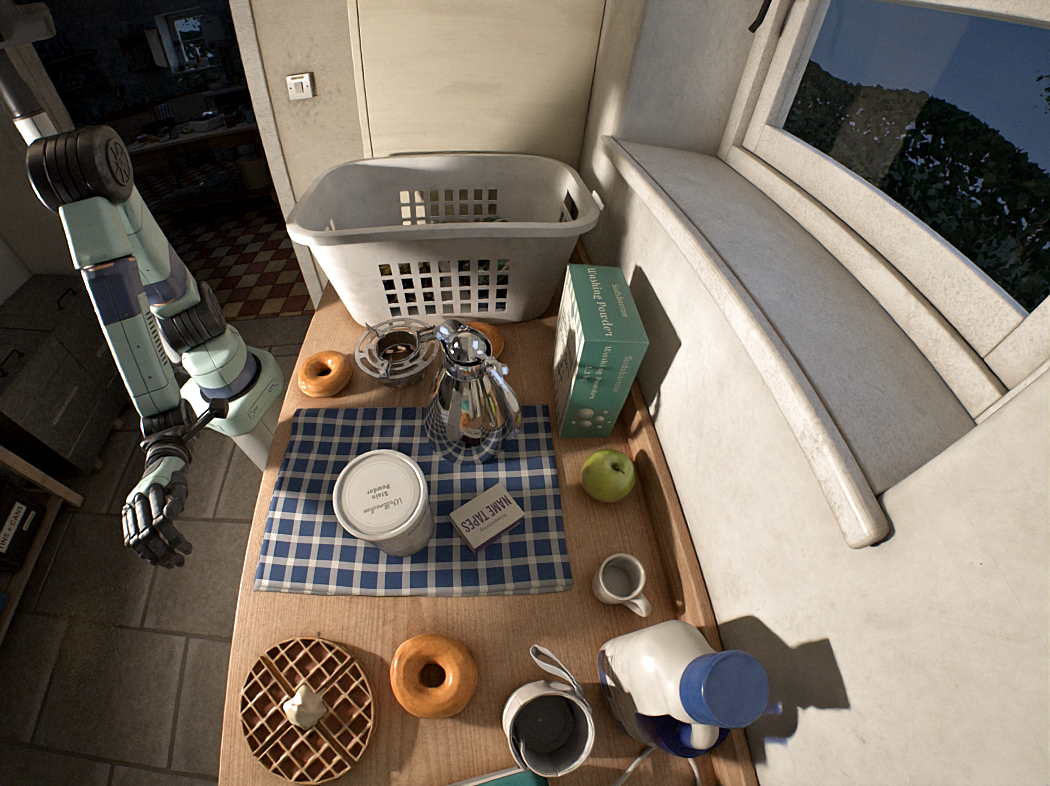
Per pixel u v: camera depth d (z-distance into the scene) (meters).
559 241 0.634
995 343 0.262
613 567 0.503
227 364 0.686
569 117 0.790
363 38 0.586
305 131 1.126
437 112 0.740
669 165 0.581
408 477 0.425
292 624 0.406
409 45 0.617
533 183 0.838
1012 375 0.247
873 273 0.390
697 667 0.241
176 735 0.762
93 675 0.785
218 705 0.859
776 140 0.538
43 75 0.758
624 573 0.498
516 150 0.839
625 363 0.506
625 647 0.338
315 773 0.294
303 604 0.425
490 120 0.773
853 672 0.213
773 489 0.328
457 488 0.560
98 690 0.762
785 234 0.466
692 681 0.234
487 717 0.373
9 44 0.232
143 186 3.335
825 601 0.253
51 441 1.003
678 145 0.664
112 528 1.123
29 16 0.230
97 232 0.308
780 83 0.497
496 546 0.511
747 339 0.328
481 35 0.625
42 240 1.056
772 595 0.318
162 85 3.114
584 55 0.680
